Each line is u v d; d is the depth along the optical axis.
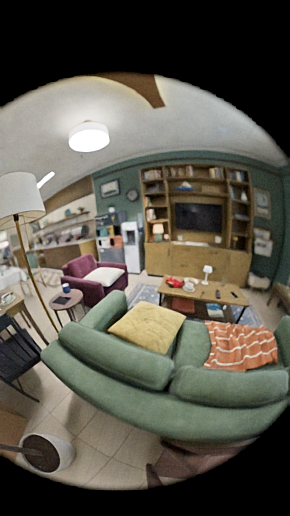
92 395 0.250
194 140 0.928
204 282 1.290
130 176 2.121
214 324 0.712
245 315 1.126
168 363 0.283
